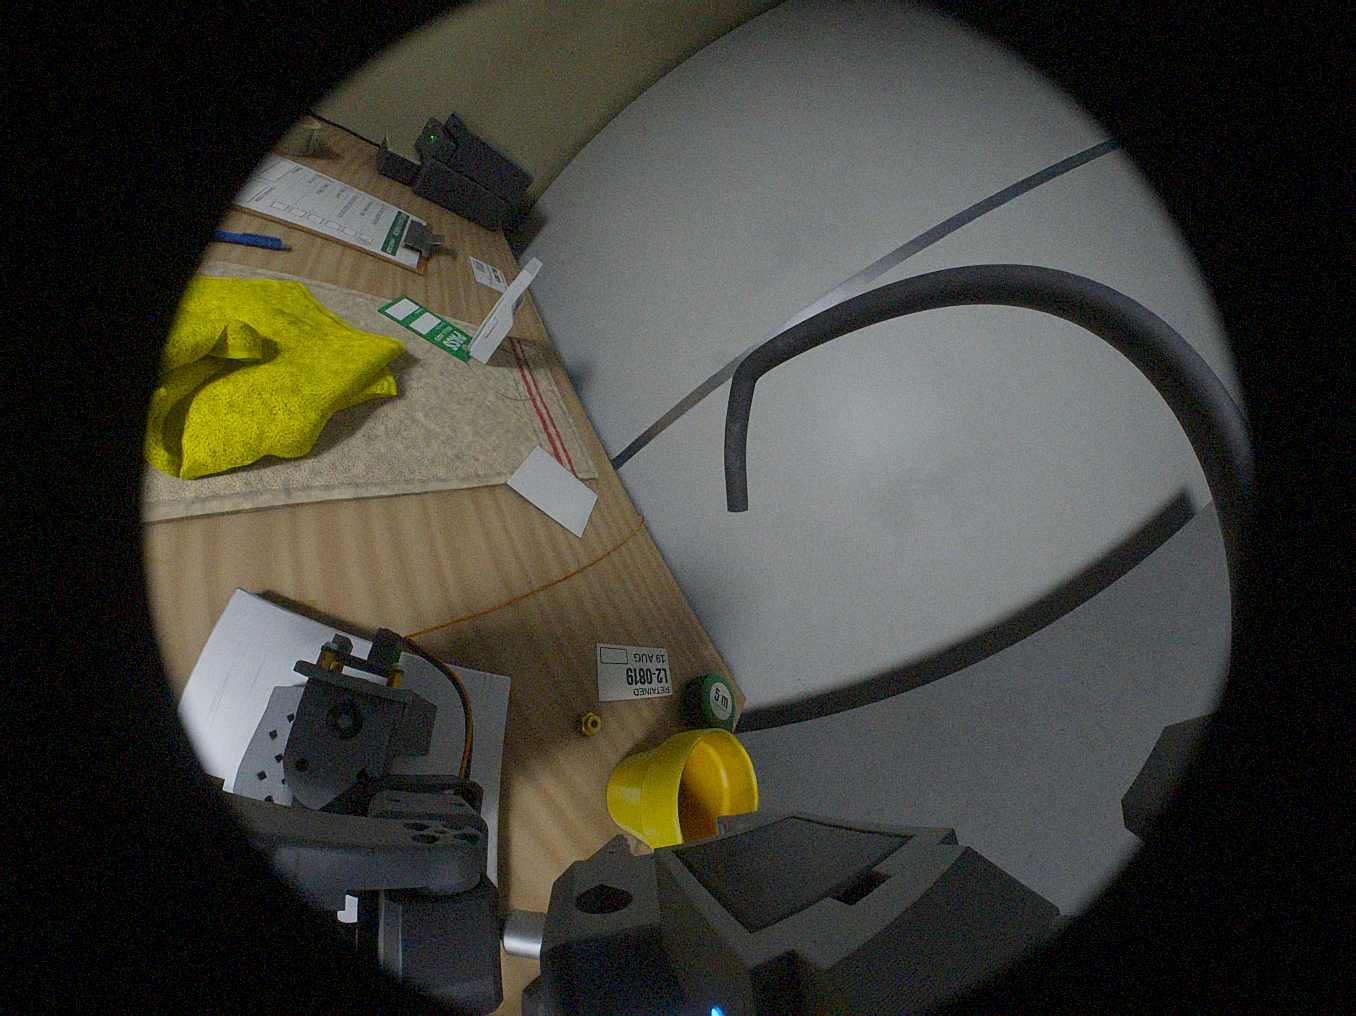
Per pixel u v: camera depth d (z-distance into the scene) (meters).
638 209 0.457
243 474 0.064
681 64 0.329
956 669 0.348
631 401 0.525
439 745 0.102
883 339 0.341
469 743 0.089
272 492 0.080
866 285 0.334
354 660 0.059
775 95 0.289
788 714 0.482
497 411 0.276
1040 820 0.076
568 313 0.565
